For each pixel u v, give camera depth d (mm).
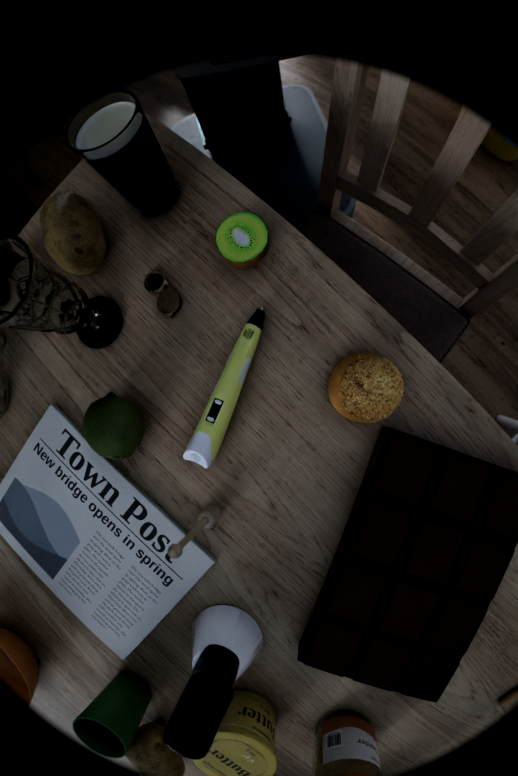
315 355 353
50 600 402
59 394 389
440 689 312
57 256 320
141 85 1133
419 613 312
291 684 368
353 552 318
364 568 322
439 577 309
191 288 366
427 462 308
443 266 1034
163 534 370
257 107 766
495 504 301
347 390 317
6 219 1219
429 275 639
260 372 360
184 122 861
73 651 401
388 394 312
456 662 309
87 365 383
